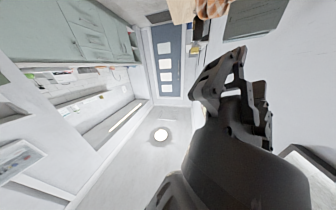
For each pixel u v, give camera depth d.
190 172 0.058
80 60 0.921
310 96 0.167
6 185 0.544
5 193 0.542
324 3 0.156
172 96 2.713
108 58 1.250
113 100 2.001
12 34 0.557
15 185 0.574
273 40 0.245
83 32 0.935
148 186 0.983
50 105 0.707
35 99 0.634
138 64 2.008
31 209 0.641
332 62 0.144
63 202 0.816
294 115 0.190
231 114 0.062
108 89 1.857
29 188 0.628
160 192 0.063
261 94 0.107
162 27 1.859
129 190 0.962
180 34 1.845
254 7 0.182
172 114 2.374
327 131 0.145
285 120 0.206
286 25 0.214
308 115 0.169
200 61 1.513
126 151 1.415
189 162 0.064
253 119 0.061
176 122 2.039
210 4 0.159
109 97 1.891
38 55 0.659
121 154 1.372
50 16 0.707
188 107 2.684
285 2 0.160
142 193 0.932
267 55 0.261
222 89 0.059
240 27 0.206
